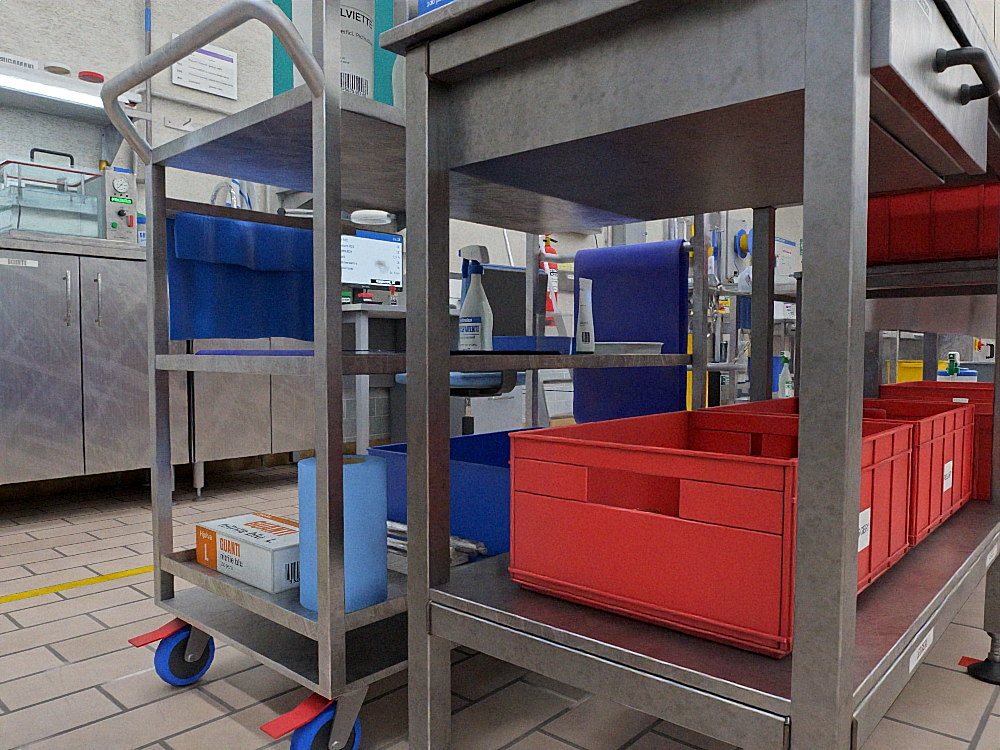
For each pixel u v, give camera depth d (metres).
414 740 0.822
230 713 1.121
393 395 3.990
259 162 1.165
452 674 1.263
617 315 1.828
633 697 0.628
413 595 0.813
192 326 1.356
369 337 3.835
